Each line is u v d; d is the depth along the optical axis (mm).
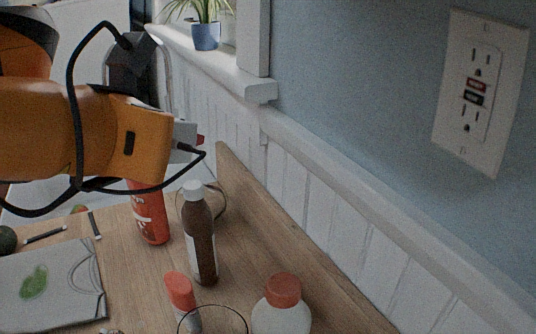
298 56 427
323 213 451
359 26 315
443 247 251
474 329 244
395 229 303
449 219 264
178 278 402
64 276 487
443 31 230
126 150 281
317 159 401
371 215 336
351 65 341
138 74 316
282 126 462
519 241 200
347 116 366
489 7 187
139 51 307
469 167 238
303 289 503
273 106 518
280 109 500
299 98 447
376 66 309
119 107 280
